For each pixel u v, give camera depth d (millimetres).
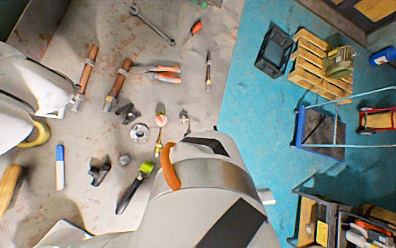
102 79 449
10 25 341
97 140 427
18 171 343
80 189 402
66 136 406
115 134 444
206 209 52
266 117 1732
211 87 563
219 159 79
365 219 1131
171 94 511
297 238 1674
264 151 1668
